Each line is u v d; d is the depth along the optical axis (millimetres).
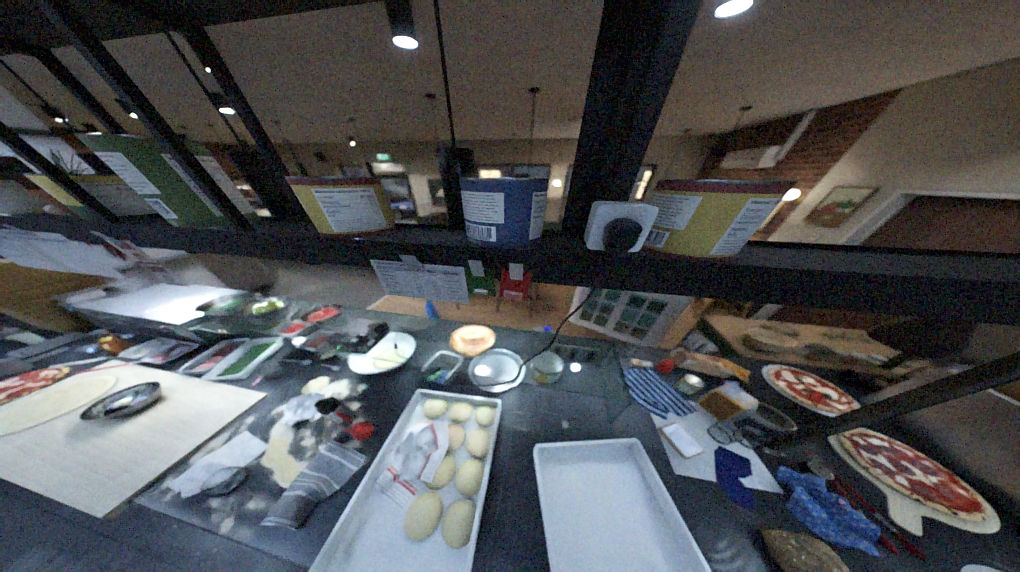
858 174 1971
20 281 1269
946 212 1560
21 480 739
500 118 2864
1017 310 285
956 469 797
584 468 787
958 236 1499
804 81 1699
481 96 2077
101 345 1215
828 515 678
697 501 716
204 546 1090
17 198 678
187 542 1102
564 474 771
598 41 311
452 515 650
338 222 425
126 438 859
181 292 1506
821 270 298
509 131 3692
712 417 966
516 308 3074
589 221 305
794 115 2612
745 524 669
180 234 517
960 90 1519
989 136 1389
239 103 439
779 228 2581
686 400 1038
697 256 330
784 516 686
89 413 903
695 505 707
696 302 3259
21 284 1273
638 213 256
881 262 355
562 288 3634
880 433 912
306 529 653
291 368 1194
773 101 2147
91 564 1038
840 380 1150
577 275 379
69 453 812
